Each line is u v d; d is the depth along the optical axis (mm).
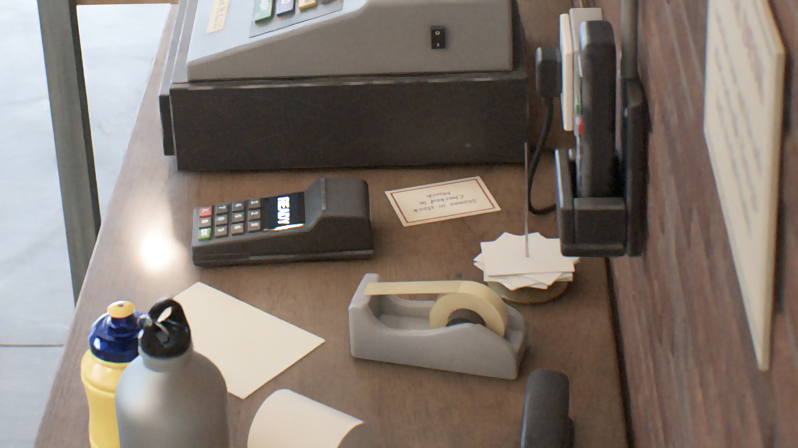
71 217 3068
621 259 1718
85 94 3015
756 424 893
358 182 1926
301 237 1879
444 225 1937
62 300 3510
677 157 1212
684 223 1183
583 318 1775
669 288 1308
